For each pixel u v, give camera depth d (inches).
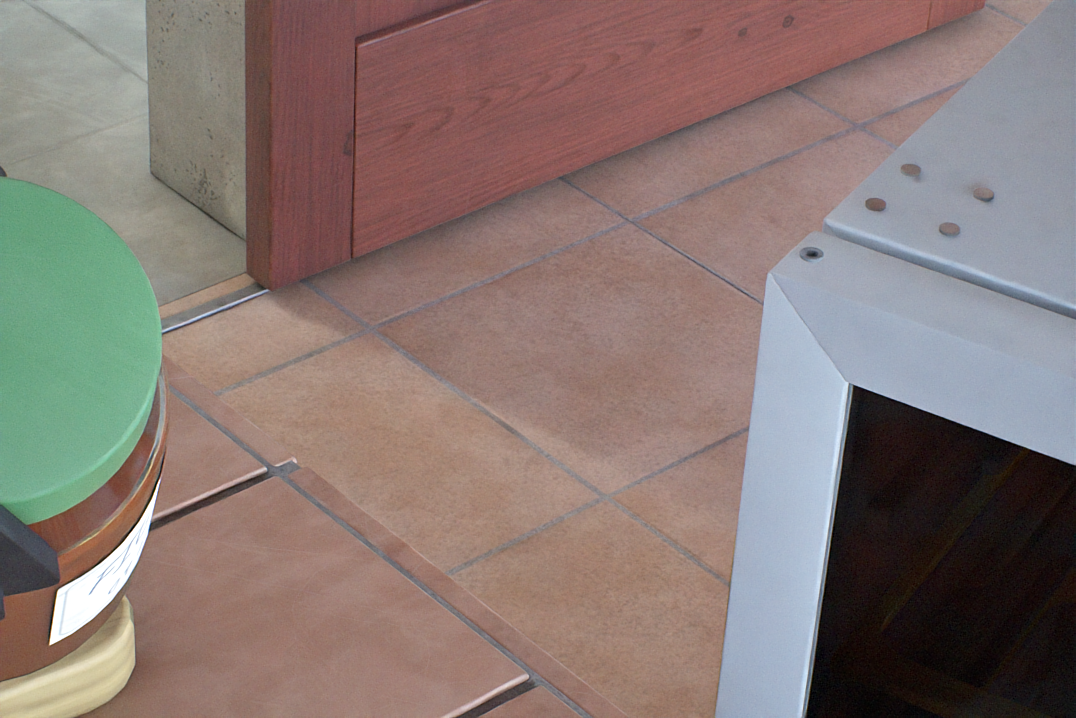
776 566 48.79
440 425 99.09
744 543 48.92
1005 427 44.88
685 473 97.53
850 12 120.14
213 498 29.70
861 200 47.78
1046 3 128.00
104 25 121.75
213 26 104.50
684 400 101.09
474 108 107.42
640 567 93.17
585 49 110.03
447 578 28.78
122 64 119.03
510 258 108.20
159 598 28.22
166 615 28.01
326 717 26.91
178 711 26.87
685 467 97.81
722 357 103.44
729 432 99.64
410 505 95.26
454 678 27.46
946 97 120.35
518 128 109.62
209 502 29.64
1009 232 47.18
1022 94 51.09
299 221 104.04
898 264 46.19
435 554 93.18
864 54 122.21
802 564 48.46
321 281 106.22
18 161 112.19
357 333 103.51
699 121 117.58
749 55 116.97
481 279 106.89
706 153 115.46
